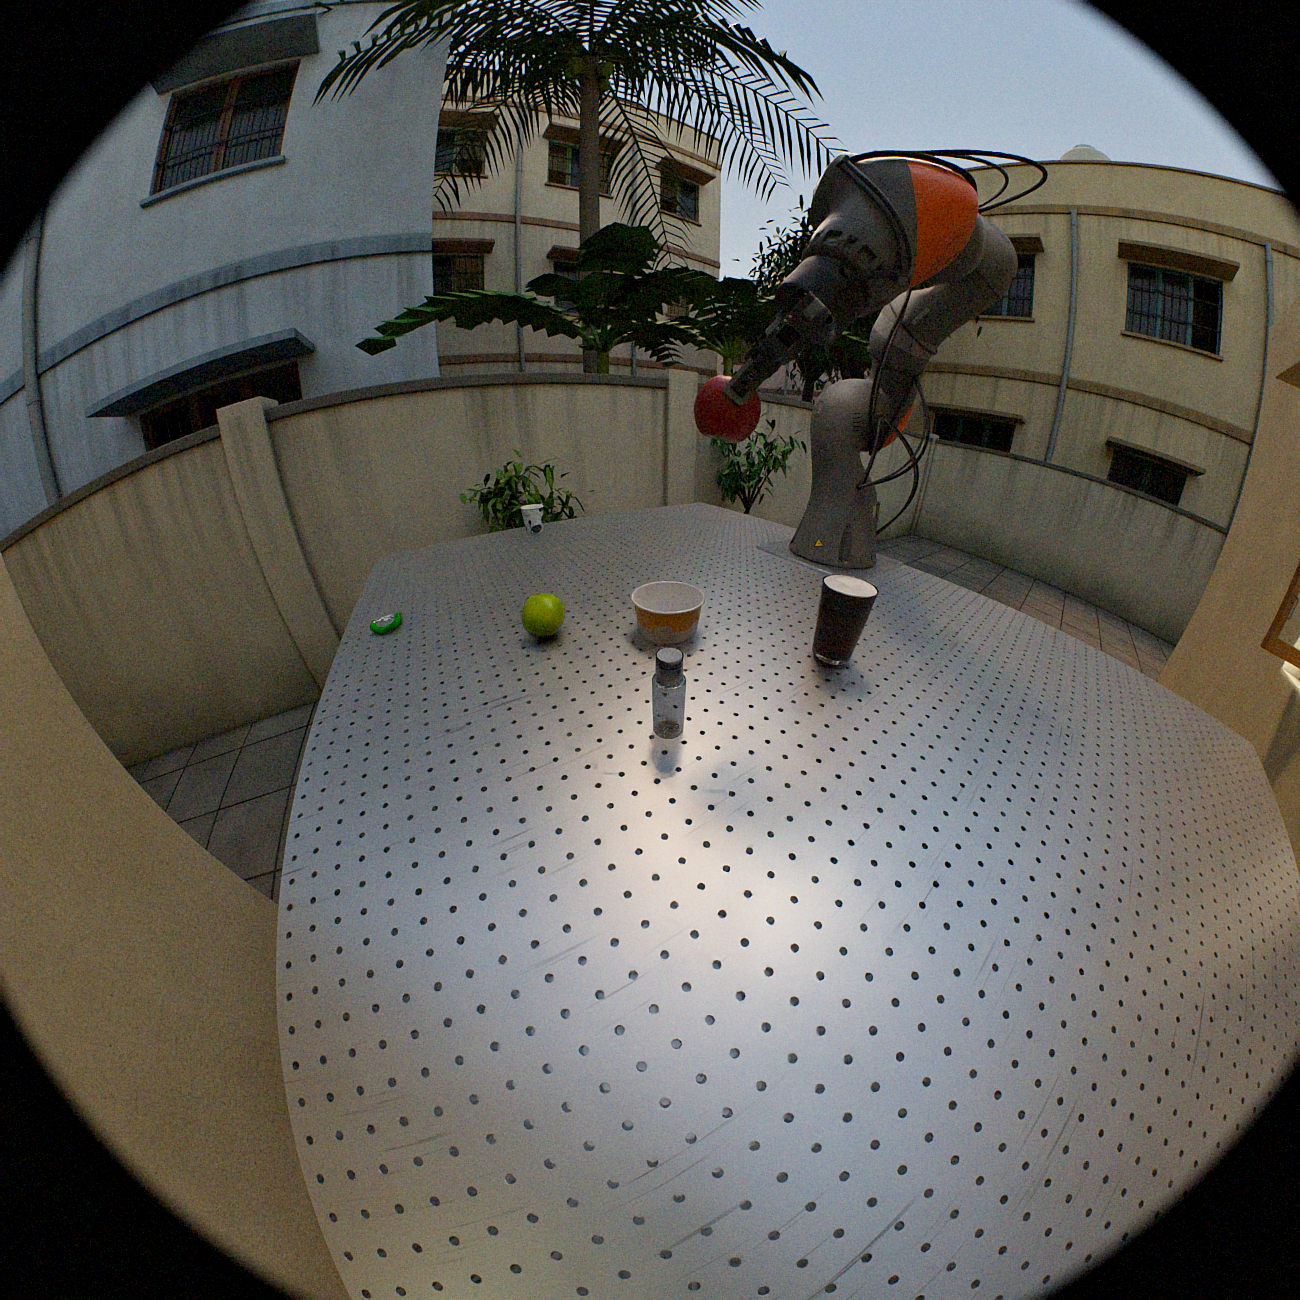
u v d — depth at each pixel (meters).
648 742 0.359
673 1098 0.116
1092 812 0.229
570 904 0.219
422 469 1.493
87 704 0.615
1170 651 2.048
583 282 1.834
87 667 0.602
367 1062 0.102
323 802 0.260
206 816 0.856
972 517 4.174
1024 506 3.508
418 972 0.161
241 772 1.102
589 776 0.320
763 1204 0.059
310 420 1.088
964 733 0.352
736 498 2.718
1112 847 0.190
